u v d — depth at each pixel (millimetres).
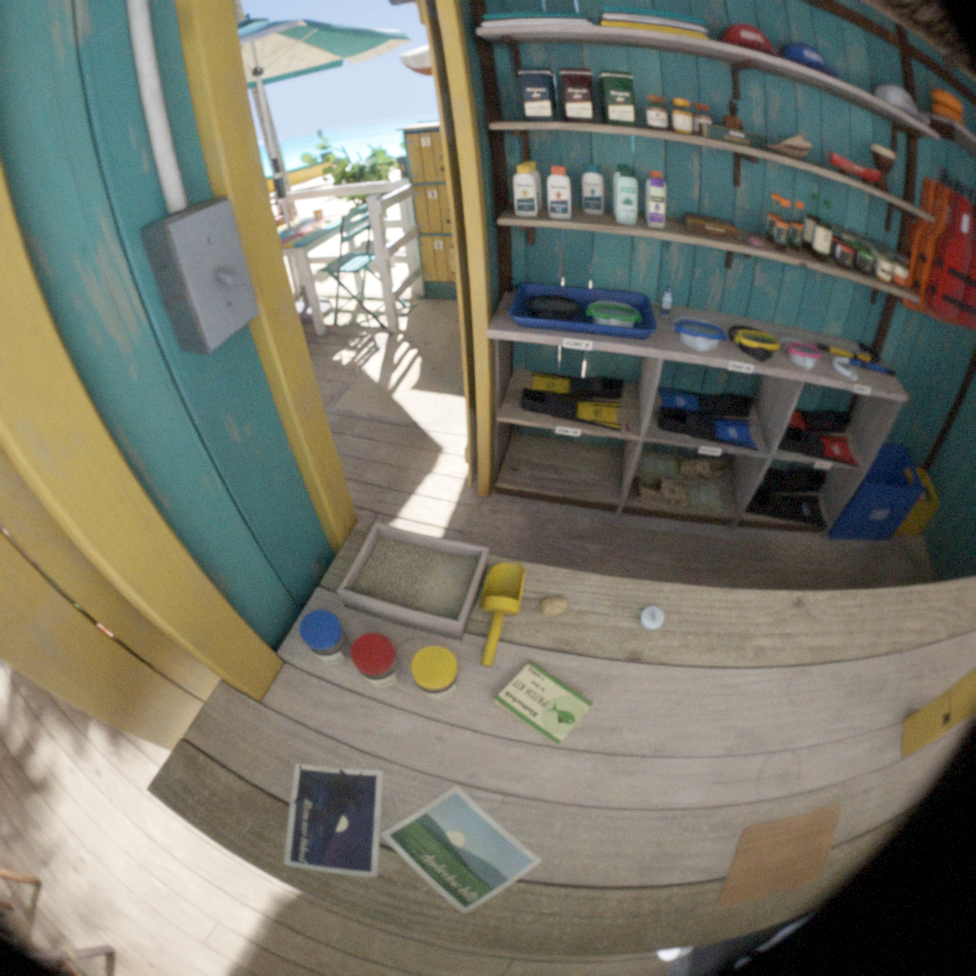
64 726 997
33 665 266
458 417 2313
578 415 1508
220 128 335
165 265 315
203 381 404
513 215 1268
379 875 248
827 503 1191
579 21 784
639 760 309
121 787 837
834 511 1116
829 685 255
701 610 444
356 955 382
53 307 248
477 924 175
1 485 262
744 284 1180
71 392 238
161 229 294
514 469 1822
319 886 234
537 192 1268
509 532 1677
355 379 2745
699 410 1403
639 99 1014
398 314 3410
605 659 436
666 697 364
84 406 249
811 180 836
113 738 1006
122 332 311
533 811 294
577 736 361
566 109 988
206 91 310
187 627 346
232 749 391
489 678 452
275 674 485
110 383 306
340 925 489
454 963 334
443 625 489
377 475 2054
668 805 244
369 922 501
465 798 324
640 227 1093
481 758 365
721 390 1437
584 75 910
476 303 1354
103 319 291
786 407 1060
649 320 1236
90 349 284
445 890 223
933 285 540
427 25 892
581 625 484
